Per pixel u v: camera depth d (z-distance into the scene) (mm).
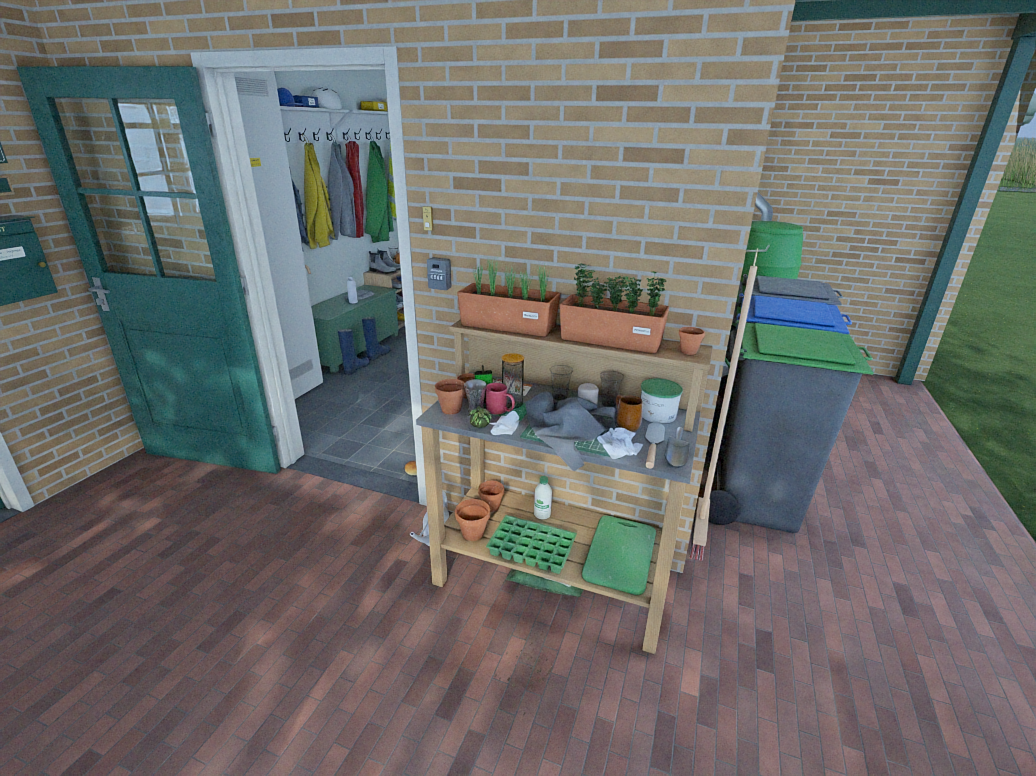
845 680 2017
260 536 2659
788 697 1953
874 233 4183
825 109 3980
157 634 2143
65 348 2854
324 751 1757
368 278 5137
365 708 1888
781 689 1980
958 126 3759
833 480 3174
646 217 1919
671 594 2375
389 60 2008
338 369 4443
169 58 2343
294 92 4004
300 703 1900
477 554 2241
